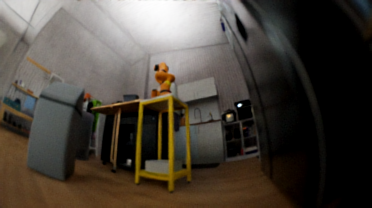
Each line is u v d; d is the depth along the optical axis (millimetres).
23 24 2587
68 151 678
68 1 2825
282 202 189
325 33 216
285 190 205
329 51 194
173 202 529
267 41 398
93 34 3994
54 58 2578
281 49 337
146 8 3213
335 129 106
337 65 157
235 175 923
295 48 302
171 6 3021
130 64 5522
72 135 797
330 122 131
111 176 1028
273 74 417
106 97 3948
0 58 2020
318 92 199
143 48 4931
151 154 1358
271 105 493
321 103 179
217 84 3274
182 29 3674
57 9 2863
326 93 174
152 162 977
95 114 3085
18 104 1324
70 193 391
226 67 3349
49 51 2457
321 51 222
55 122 692
